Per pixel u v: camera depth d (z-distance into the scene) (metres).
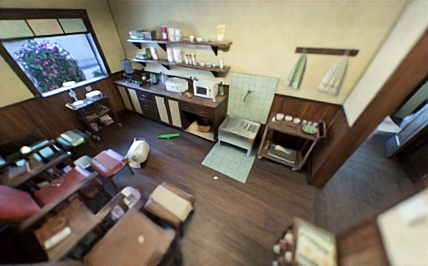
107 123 3.163
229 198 2.003
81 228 1.221
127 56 3.465
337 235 1.123
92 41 2.869
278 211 1.851
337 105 1.902
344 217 1.773
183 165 2.476
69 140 2.483
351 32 1.508
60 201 1.410
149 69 3.329
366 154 2.533
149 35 2.571
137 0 2.532
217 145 2.826
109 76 3.294
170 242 1.123
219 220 1.792
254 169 2.364
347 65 1.657
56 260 1.060
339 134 1.682
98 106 3.090
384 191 2.009
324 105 1.981
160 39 2.661
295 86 1.950
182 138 3.029
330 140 1.869
